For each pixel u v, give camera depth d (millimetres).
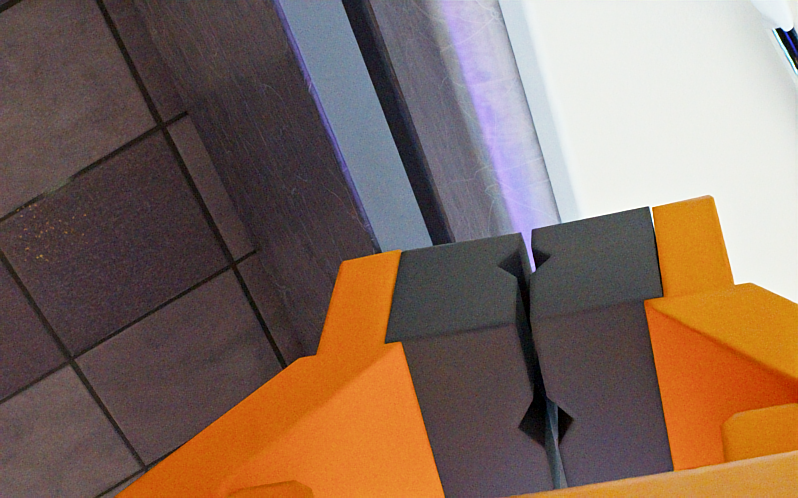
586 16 367
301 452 93
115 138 1416
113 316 1535
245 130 957
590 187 402
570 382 101
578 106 383
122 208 1466
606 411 102
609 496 66
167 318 1572
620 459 104
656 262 102
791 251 464
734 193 434
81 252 1471
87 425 1600
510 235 112
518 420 103
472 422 104
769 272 464
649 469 104
